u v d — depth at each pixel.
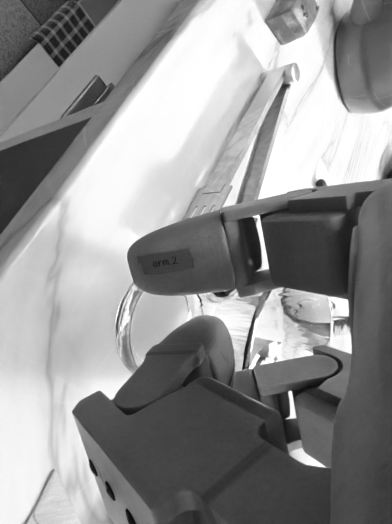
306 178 0.378
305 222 0.087
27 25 1.045
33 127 0.562
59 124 0.342
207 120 0.258
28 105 0.555
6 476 0.168
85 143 0.202
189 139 0.246
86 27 1.059
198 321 0.111
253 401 0.068
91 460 0.074
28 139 0.375
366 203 0.067
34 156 0.400
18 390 0.170
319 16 0.378
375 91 0.404
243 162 0.293
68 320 0.187
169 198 0.235
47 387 0.181
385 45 0.376
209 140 0.261
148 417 0.066
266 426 0.061
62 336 0.185
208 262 0.105
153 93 0.220
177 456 0.055
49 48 0.980
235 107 0.281
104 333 0.204
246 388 0.121
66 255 0.184
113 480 0.061
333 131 0.422
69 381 0.190
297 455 0.400
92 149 0.193
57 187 0.185
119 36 0.668
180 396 0.071
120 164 0.205
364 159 0.506
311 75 0.373
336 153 0.432
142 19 0.704
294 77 0.290
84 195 0.190
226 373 0.098
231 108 0.278
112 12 0.654
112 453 0.059
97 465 0.070
